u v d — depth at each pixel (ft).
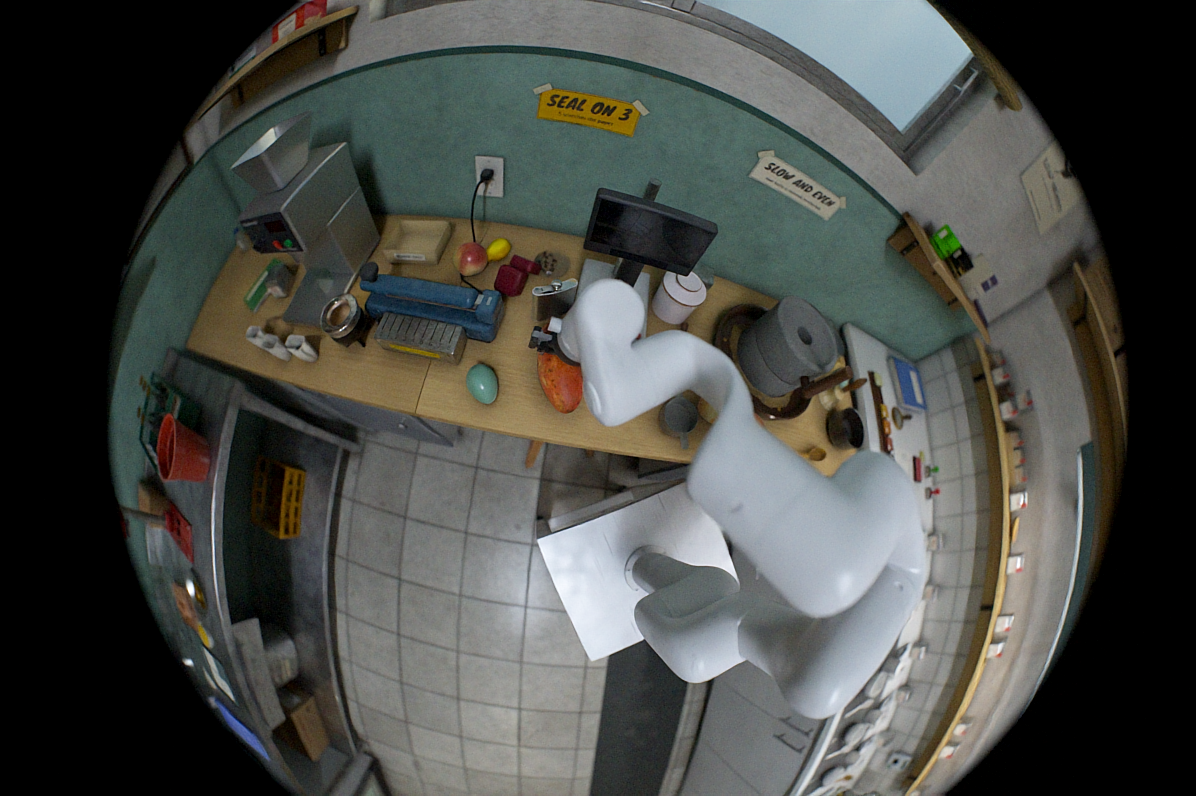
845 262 2.243
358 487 3.664
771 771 1.638
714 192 1.949
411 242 2.108
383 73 0.840
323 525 2.816
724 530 0.708
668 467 3.572
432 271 2.090
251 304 1.458
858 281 2.403
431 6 0.513
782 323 1.934
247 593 1.737
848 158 1.328
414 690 2.795
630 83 1.222
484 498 4.196
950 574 2.015
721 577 1.410
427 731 2.495
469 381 1.765
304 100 0.668
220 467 1.035
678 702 3.726
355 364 1.730
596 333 1.009
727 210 2.084
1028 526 1.046
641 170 1.862
